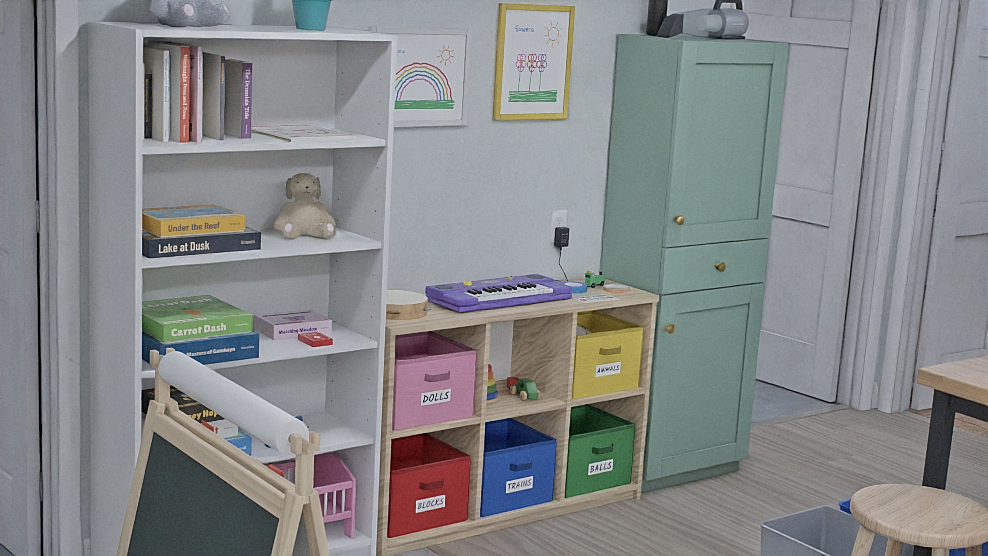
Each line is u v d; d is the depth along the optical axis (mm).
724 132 4910
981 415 3222
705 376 5108
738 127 4946
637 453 4988
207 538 2438
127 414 3825
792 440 5765
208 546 2431
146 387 4120
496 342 4887
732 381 5201
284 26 4132
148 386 4123
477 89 4649
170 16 3754
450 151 4635
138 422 3793
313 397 4472
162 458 2604
